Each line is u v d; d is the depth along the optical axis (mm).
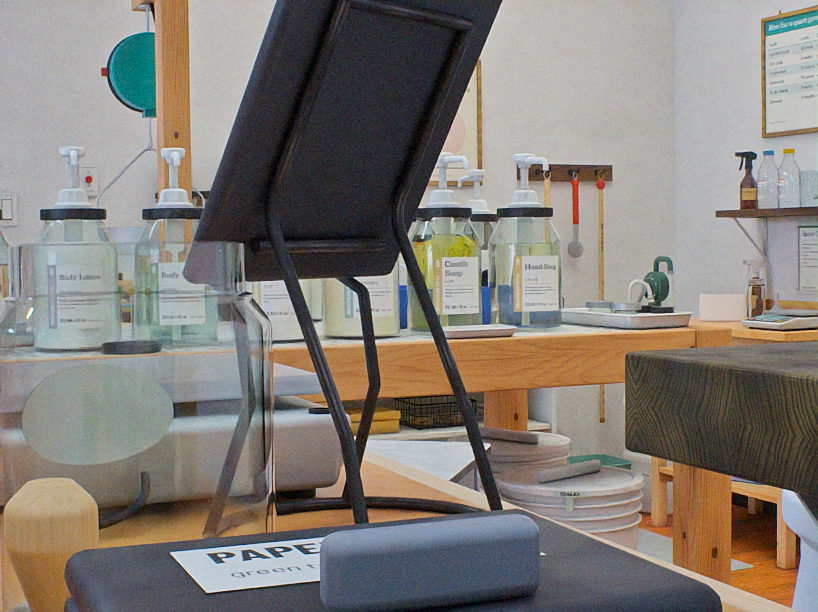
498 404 3448
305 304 508
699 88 5549
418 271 572
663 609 207
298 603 204
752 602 442
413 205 594
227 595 210
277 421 609
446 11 540
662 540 4764
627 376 1095
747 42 5244
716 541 2677
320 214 548
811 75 4892
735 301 4858
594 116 5548
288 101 499
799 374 900
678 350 1100
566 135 5496
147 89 2926
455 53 553
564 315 2861
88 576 224
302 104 500
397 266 2527
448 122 581
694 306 5633
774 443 923
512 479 2714
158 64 2730
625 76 5604
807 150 4941
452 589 199
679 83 5679
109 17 4708
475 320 2587
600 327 2740
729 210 5056
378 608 195
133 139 4761
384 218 583
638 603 206
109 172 4731
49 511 324
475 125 5312
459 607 201
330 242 555
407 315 2615
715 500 2672
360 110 533
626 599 206
